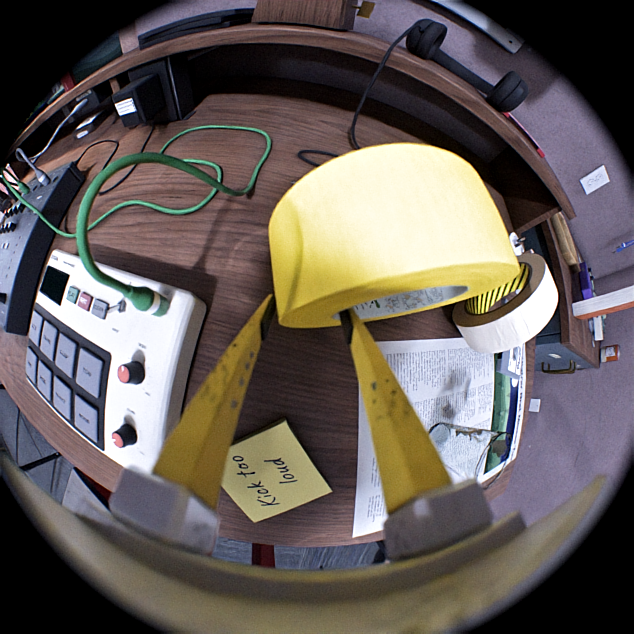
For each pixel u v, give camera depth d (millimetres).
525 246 318
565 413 471
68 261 99
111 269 111
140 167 164
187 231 165
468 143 300
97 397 92
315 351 169
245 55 182
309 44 86
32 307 106
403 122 264
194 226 167
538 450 547
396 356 181
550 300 96
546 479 403
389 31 105
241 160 187
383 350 180
